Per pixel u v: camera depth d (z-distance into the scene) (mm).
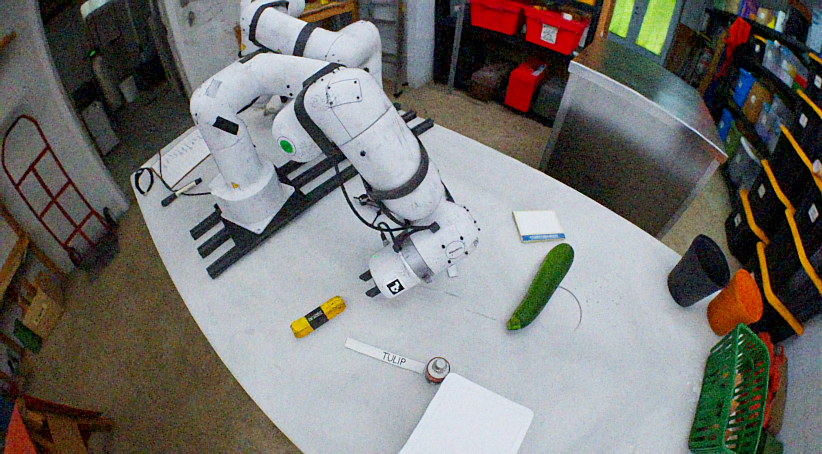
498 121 2152
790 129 674
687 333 404
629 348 406
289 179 619
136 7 2350
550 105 1981
